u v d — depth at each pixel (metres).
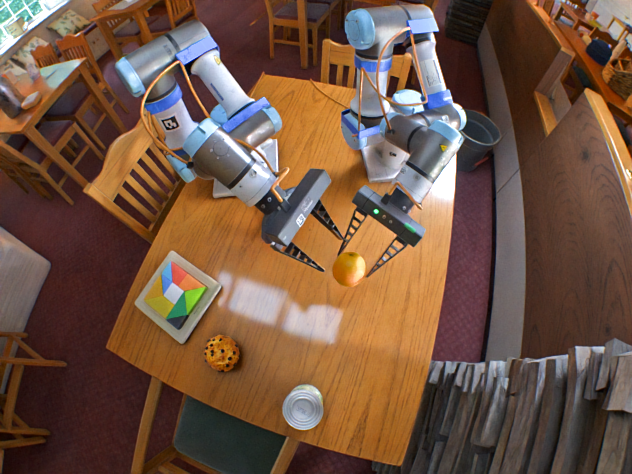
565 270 0.787
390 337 0.598
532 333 0.876
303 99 0.918
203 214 0.728
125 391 1.155
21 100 1.036
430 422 0.685
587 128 0.750
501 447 0.350
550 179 0.984
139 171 0.831
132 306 0.621
